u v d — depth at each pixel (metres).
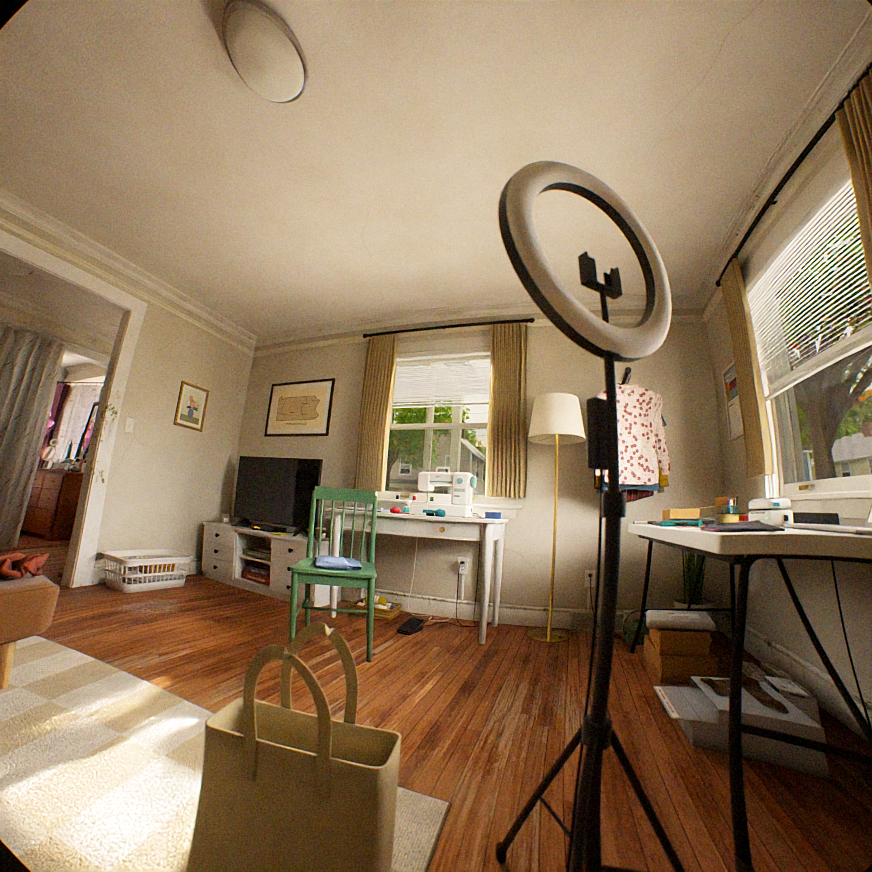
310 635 0.697
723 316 2.209
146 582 2.294
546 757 0.986
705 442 2.419
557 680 1.583
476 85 1.266
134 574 2.307
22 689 1.084
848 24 1.034
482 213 2.050
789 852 0.715
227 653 1.553
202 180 1.723
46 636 1.439
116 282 2.342
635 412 2.316
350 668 0.666
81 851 0.637
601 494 0.605
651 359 2.650
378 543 3.010
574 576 2.526
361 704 1.289
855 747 1.045
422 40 1.117
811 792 0.866
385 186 1.861
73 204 1.863
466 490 2.520
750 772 0.910
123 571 2.356
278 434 3.514
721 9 1.008
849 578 1.134
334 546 2.541
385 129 1.490
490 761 0.970
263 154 1.595
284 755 0.526
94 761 0.825
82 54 1.206
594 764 0.497
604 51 1.113
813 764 0.921
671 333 2.635
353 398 3.349
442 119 1.433
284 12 1.059
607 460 0.620
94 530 2.220
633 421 2.307
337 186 1.851
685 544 0.989
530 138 1.499
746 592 0.782
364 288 2.924
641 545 2.428
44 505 3.567
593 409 0.632
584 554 2.537
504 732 1.139
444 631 2.360
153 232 2.099
